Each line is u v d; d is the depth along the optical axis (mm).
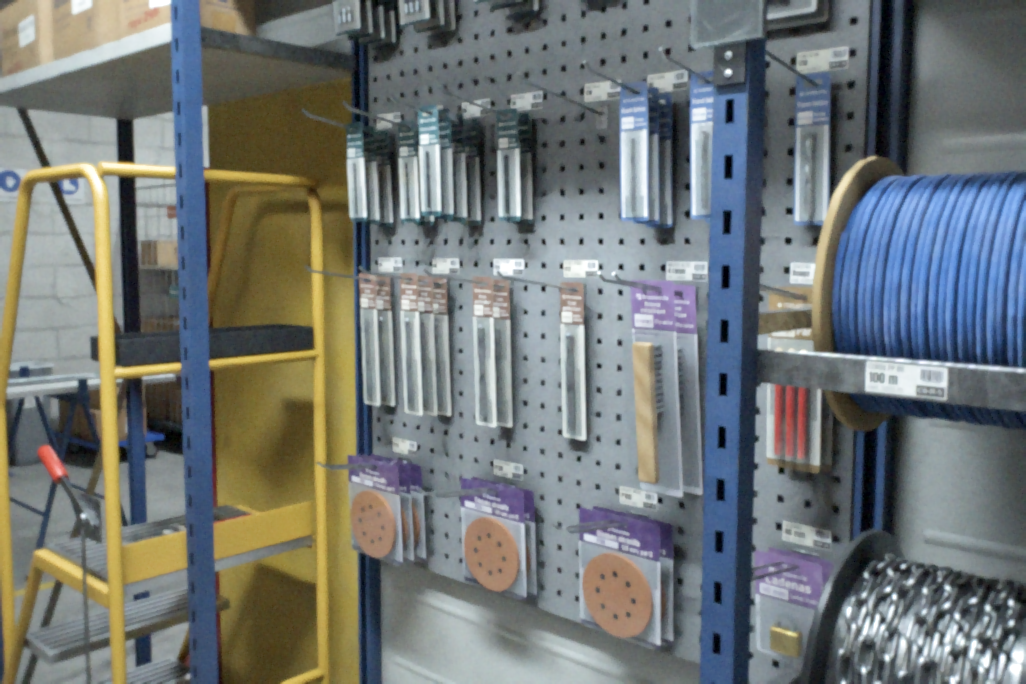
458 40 1607
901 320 818
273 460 2194
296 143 2048
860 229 855
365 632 1879
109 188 6144
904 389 775
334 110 1949
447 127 1493
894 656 868
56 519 4490
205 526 1559
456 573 1670
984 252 774
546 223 1473
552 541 1509
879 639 873
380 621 1862
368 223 1704
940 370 755
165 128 6403
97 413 5509
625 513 1383
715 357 862
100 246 1549
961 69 1066
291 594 2180
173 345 1655
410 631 1801
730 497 861
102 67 1720
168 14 1574
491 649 1652
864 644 886
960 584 910
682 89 1291
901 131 1098
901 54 1082
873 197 874
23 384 3837
